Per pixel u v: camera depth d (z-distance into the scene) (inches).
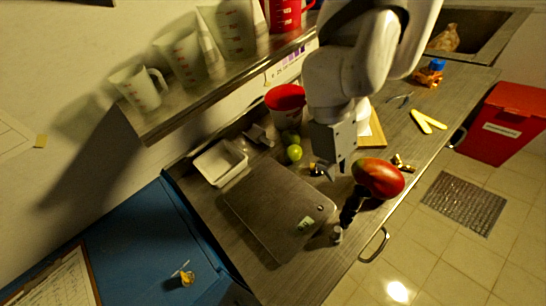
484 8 44.61
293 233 21.69
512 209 47.88
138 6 19.74
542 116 42.29
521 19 39.09
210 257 20.66
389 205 22.38
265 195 25.38
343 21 12.05
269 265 21.13
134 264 21.92
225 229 24.71
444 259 44.67
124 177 26.82
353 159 27.14
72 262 23.51
